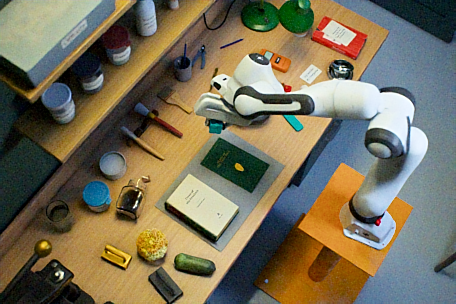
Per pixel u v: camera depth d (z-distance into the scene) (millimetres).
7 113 1497
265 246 2812
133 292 1790
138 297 1782
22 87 1224
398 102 1418
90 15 1250
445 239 2847
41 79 1226
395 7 3551
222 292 2691
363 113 1403
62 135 1531
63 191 1956
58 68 1251
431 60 3430
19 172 1716
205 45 2288
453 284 2726
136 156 2032
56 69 1250
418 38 3515
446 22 3369
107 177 1970
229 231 1900
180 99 2156
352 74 2217
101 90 1607
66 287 1613
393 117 1392
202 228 1852
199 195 1907
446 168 3055
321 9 2408
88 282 1800
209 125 1822
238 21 2357
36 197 1845
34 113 1563
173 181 1988
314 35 2292
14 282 1312
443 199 2960
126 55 1622
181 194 1906
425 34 3535
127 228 1897
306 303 2661
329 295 2682
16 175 1709
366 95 1386
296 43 2308
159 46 1690
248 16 2334
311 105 1452
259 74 1606
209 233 1845
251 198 1961
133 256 1849
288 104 1479
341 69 2160
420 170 3044
